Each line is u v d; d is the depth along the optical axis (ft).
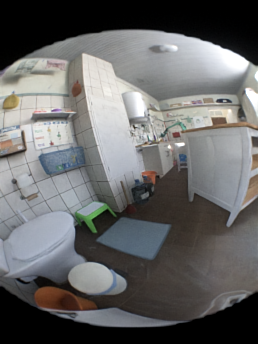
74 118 2.948
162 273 1.329
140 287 1.030
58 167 2.561
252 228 1.560
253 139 2.452
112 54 1.619
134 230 2.846
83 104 2.508
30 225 1.397
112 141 3.449
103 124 3.060
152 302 0.579
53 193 2.806
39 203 2.424
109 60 2.188
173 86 6.000
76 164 3.018
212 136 1.976
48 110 2.240
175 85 5.766
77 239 2.627
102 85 2.667
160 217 3.262
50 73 1.389
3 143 1.377
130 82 5.277
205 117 8.490
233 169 1.748
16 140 1.666
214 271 0.973
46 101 2.037
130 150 4.275
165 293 0.779
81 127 2.969
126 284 1.091
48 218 1.656
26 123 1.833
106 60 2.146
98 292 0.573
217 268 1.016
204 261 1.338
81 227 3.228
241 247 1.231
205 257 1.434
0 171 1.500
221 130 1.651
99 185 3.750
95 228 3.137
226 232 1.892
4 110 1.043
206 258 1.397
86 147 3.239
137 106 4.063
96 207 3.311
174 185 5.523
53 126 2.536
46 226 1.396
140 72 3.868
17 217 1.798
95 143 2.972
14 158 1.805
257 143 2.593
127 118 4.052
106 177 3.376
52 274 0.932
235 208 1.808
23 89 1.103
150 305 0.497
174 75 4.078
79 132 3.106
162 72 3.798
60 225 1.438
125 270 1.528
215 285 0.594
